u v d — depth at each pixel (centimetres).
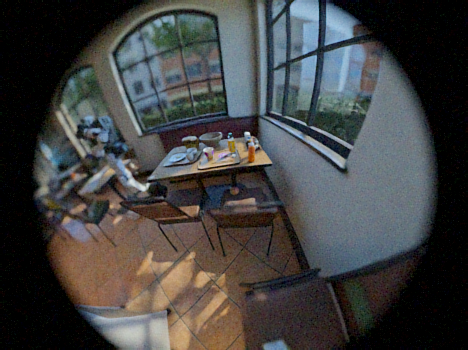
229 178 190.8
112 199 176.5
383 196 23.8
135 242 109.2
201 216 89.2
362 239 31.6
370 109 23.0
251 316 26.2
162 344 32.2
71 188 106.5
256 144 114.1
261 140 172.4
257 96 149.2
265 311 26.8
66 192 96.9
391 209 20.6
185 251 103.2
